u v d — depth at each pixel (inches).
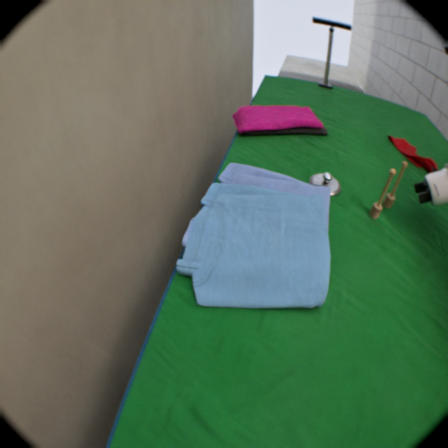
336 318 12.46
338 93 35.62
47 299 14.28
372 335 11.55
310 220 15.28
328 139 24.58
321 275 12.87
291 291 12.90
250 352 11.59
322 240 14.47
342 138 24.91
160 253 32.36
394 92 78.71
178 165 32.31
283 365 11.04
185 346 11.85
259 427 9.03
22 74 8.50
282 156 22.22
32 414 11.31
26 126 10.22
